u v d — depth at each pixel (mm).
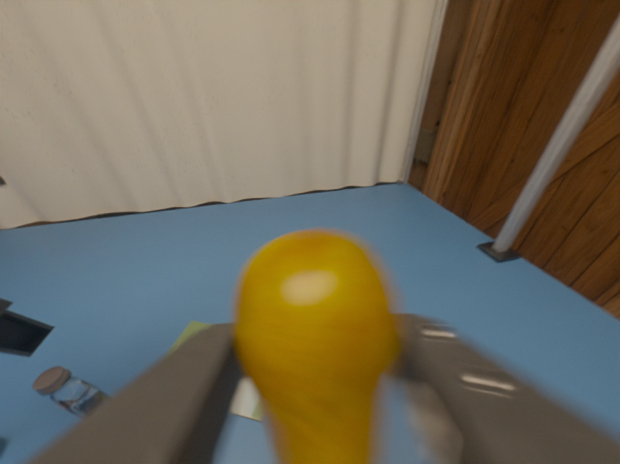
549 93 1089
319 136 739
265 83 612
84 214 715
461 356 63
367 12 594
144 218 700
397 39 634
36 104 555
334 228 620
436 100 1669
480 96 1266
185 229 638
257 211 718
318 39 597
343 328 56
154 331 370
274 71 605
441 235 577
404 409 272
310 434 58
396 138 801
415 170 2025
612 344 331
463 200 1581
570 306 387
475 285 433
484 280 443
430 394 58
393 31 613
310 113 697
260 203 767
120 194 710
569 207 1088
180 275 480
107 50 525
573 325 358
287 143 718
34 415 278
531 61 1131
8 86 525
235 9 527
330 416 58
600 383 289
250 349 61
